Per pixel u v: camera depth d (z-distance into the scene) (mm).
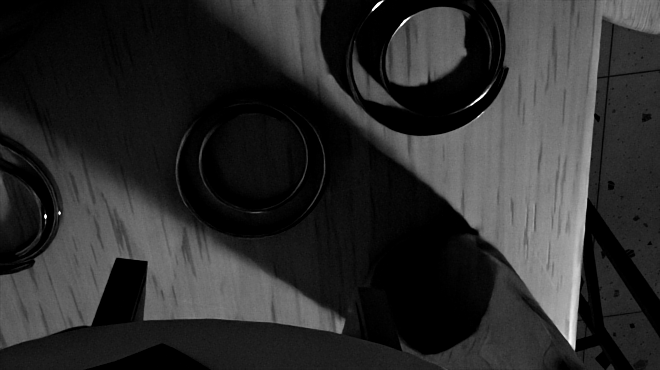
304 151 141
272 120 137
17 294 150
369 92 137
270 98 135
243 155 140
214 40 129
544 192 150
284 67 133
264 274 153
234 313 157
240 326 55
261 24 129
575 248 158
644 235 1424
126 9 126
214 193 140
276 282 155
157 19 127
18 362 50
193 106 135
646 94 1283
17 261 143
